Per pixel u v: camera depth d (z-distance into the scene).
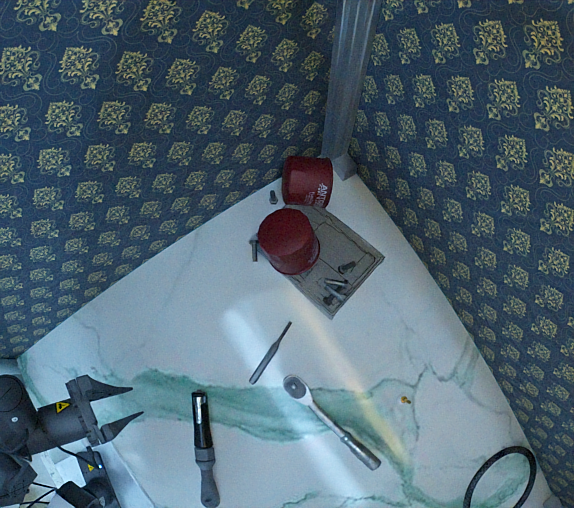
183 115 0.402
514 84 0.256
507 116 0.291
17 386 0.271
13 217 0.333
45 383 0.625
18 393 0.265
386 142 0.552
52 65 0.219
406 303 0.670
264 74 0.419
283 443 0.607
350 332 0.658
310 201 0.651
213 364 0.644
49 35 0.190
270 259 0.619
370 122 0.557
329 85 0.518
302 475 0.590
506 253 0.419
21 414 0.256
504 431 0.598
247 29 0.329
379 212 0.716
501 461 0.580
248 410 0.623
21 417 0.256
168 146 0.437
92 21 0.209
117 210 0.484
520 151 0.303
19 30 0.163
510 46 0.230
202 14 0.277
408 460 0.593
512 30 0.214
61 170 0.338
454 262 0.569
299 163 0.626
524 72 0.236
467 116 0.348
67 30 0.199
